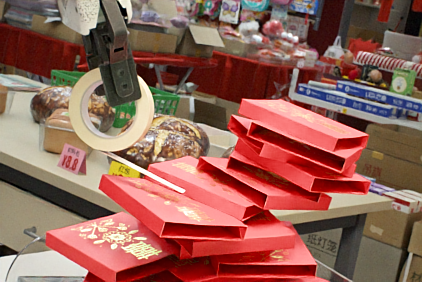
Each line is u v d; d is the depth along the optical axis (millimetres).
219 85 6590
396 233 3135
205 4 7599
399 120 4678
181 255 842
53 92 2244
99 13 768
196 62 5676
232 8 7440
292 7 7038
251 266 878
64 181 1746
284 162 872
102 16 770
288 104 953
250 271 867
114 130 2375
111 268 808
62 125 1924
